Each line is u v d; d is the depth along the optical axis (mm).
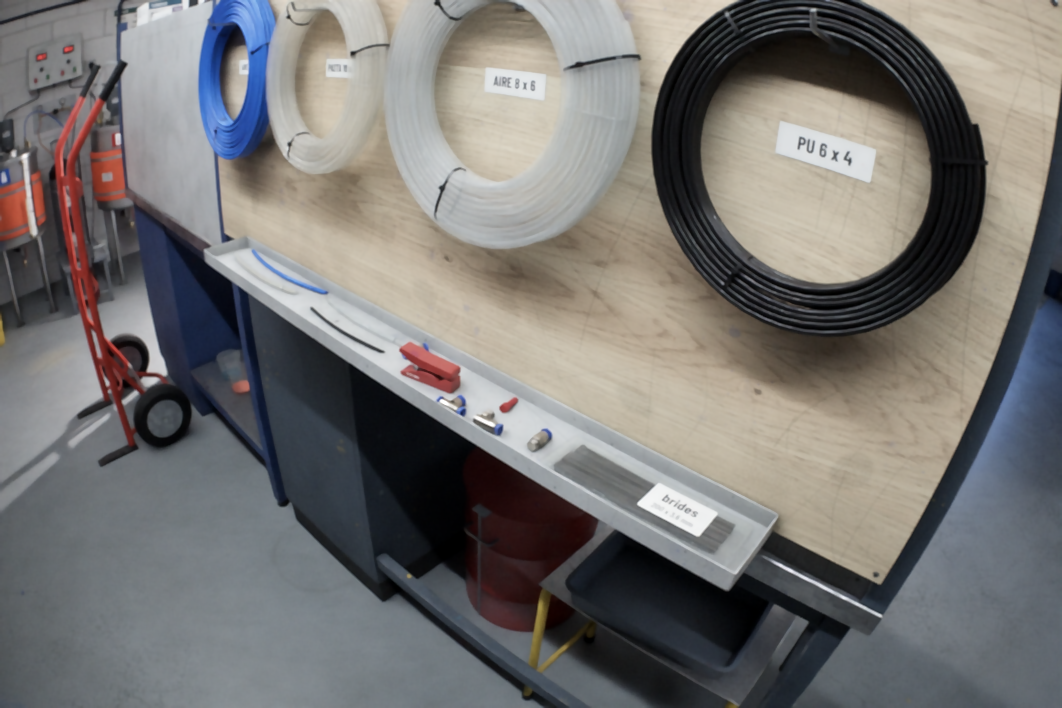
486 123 706
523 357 805
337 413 1333
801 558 660
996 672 1320
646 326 663
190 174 1479
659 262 625
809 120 468
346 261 1006
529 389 814
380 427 1358
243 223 1245
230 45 1063
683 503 649
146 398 1945
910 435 499
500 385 849
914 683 1357
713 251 530
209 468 2012
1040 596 1555
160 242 1924
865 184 456
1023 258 377
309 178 1002
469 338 863
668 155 530
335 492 1510
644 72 554
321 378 1328
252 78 945
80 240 1604
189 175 1486
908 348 477
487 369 856
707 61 474
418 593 1424
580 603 1112
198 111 1331
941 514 515
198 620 1456
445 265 843
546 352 775
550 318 751
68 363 2484
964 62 353
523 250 741
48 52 2512
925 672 1384
